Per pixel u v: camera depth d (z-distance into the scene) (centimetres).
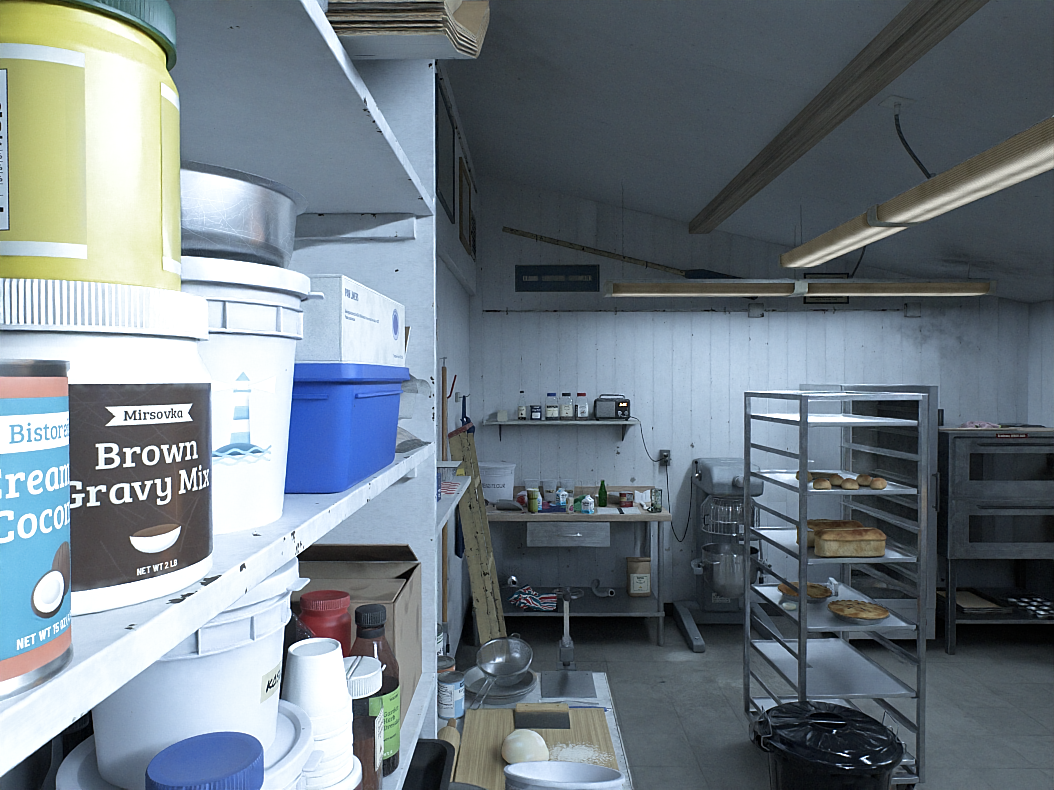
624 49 290.3
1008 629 506.3
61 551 26.4
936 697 398.9
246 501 50.4
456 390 445.3
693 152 385.6
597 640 486.3
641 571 508.6
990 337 529.7
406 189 104.8
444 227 346.1
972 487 452.5
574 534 470.2
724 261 530.9
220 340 48.0
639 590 507.8
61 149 32.7
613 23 272.2
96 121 33.5
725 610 511.9
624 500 492.5
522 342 533.5
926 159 325.6
